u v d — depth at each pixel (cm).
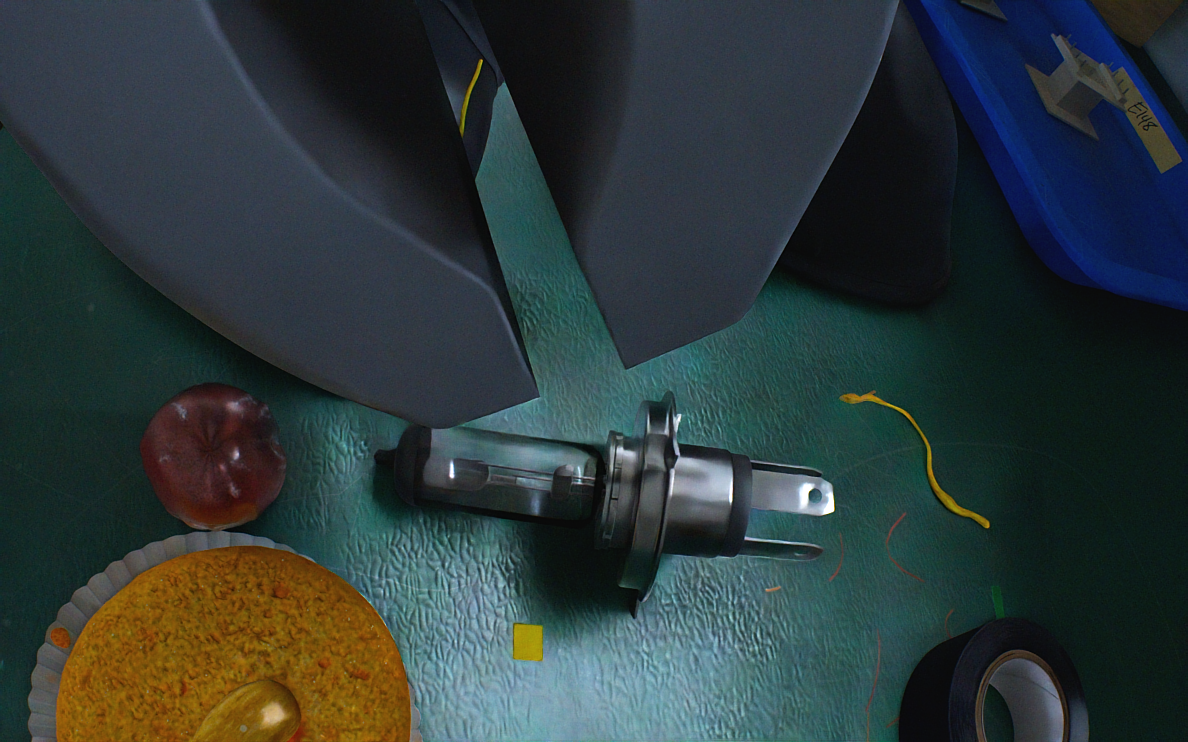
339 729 13.3
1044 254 31.1
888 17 6.1
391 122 7.6
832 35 6.0
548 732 16.3
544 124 8.2
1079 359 29.5
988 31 42.2
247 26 5.2
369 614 14.7
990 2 43.7
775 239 8.3
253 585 14.0
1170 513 27.4
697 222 7.6
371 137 7.0
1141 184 41.0
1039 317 29.7
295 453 17.3
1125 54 44.8
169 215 5.5
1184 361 33.5
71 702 11.9
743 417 22.0
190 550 14.5
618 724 16.8
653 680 17.6
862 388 24.1
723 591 19.3
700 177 7.1
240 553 14.4
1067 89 39.1
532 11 8.1
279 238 6.1
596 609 18.0
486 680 16.4
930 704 18.1
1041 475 25.4
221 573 14.0
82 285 17.2
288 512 16.7
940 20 33.4
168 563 14.0
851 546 21.2
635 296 8.4
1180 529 27.3
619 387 21.1
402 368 8.2
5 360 15.6
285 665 13.5
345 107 6.8
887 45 19.9
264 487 13.6
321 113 6.2
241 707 12.3
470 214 8.2
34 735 11.4
